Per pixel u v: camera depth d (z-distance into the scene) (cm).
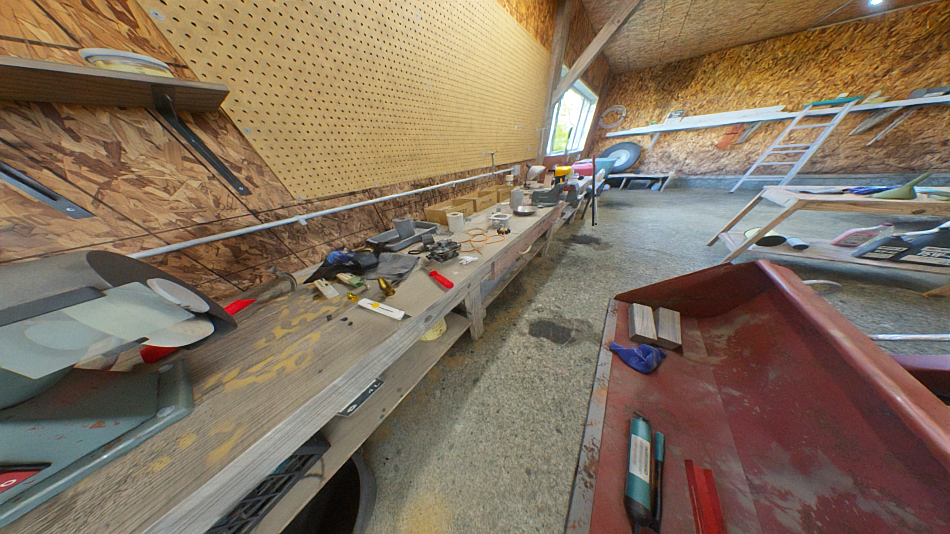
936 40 222.1
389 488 65.3
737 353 85.2
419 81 81.9
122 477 25.8
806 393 59.7
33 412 23.4
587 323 119.0
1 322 17.8
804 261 156.2
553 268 175.9
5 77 25.9
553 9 140.4
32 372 22.7
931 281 127.1
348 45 60.4
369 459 72.1
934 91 236.2
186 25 40.0
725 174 369.4
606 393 83.9
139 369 40.6
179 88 33.4
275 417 30.7
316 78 57.6
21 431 22.3
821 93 274.6
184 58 41.1
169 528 23.4
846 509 44.8
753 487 57.2
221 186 52.9
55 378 24.7
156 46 39.6
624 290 142.6
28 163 34.9
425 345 85.8
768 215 244.1
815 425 55.0
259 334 46.8
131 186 43.1
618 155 425.6
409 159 92.0
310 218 71.8
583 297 139.5
